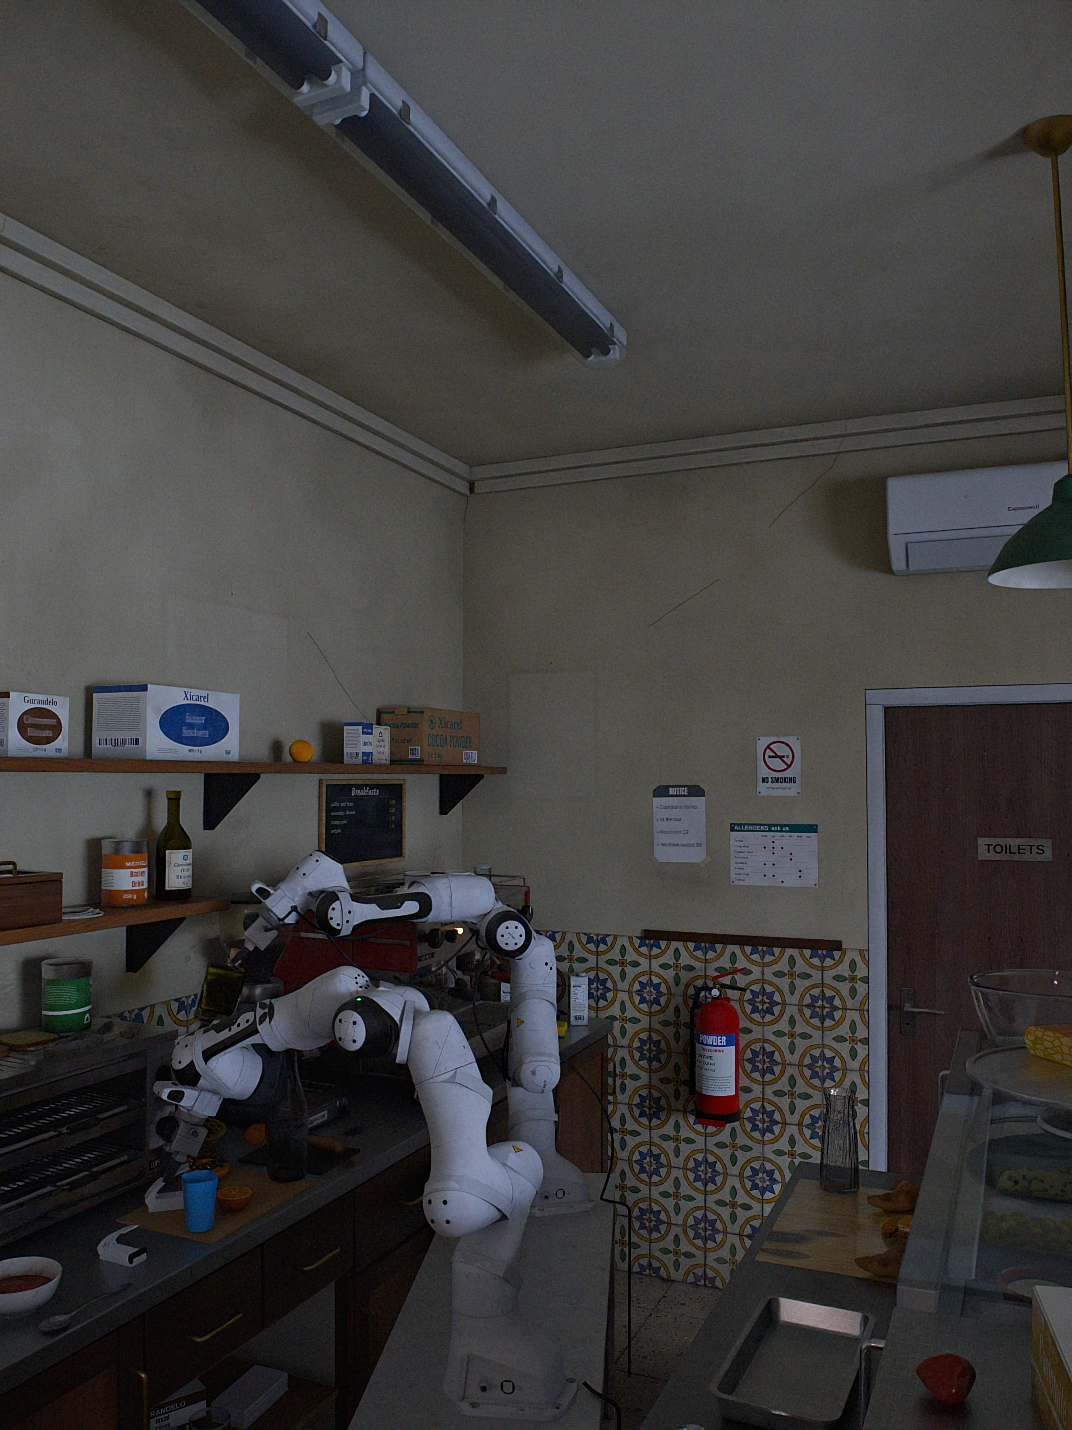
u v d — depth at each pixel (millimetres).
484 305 2720
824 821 3600
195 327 2765
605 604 3963
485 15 1648
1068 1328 646
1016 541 1854
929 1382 697
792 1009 3611
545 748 4033
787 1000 3619
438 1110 1769
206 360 2846
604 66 1774
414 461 3832
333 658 3409
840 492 3631
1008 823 3378
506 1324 1723
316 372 3175
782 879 3646
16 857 2305
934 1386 694
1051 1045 1261
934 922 3455
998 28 1654
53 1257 1889
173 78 1793
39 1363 1575
